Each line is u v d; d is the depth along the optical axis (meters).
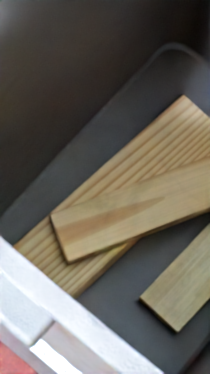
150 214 0.899
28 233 0.901
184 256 0.924
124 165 0.940
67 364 0.549
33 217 0.948
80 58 0.838
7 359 0.891
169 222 0.898
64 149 0.981
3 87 0.724
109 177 0.933
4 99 0.743
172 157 0.948
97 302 0.915
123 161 0.942
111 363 0.344
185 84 1.030
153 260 0.939
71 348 0.462
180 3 0.972
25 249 0.893
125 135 0.997
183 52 1.048
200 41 1.021
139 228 0.892
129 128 1.001
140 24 0.927
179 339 0.906
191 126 0.965
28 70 0.747
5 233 0.938
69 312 0.351
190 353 0.900
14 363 0.890
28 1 0.656
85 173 0.974
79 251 0.877
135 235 0.889
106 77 0.947
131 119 1.005
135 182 0.933
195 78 1.035
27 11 0.666
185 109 0.973
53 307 0.351
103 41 0.862
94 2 0.773
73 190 0.964
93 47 0.849
